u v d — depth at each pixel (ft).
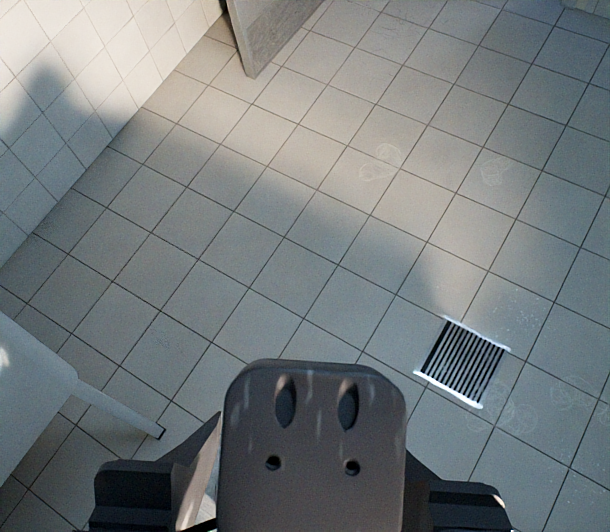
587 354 5.241
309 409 0.479
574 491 4.776
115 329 5.882
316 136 6.644
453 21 7.167
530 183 6.064
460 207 6.037
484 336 5.415
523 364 5.269
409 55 7.019
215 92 7.108
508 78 6.690
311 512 0.473
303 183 6.395
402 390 5.290
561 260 5.657
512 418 5.077
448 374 5.301
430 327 5.516
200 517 2.020
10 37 5.243
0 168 5.774
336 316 5.672
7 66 5.352
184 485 0.774
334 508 0.473
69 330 5.937
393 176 6.293
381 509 0.474
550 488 4.805
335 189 6.306
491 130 6.407
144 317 5.903
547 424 5.023
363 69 6.998
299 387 0.480
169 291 5.999
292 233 6.130
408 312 5.606
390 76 6.903
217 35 7.530
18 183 6.048
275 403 0.485
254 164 6.573
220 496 0.472
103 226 6.443
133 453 5.323
